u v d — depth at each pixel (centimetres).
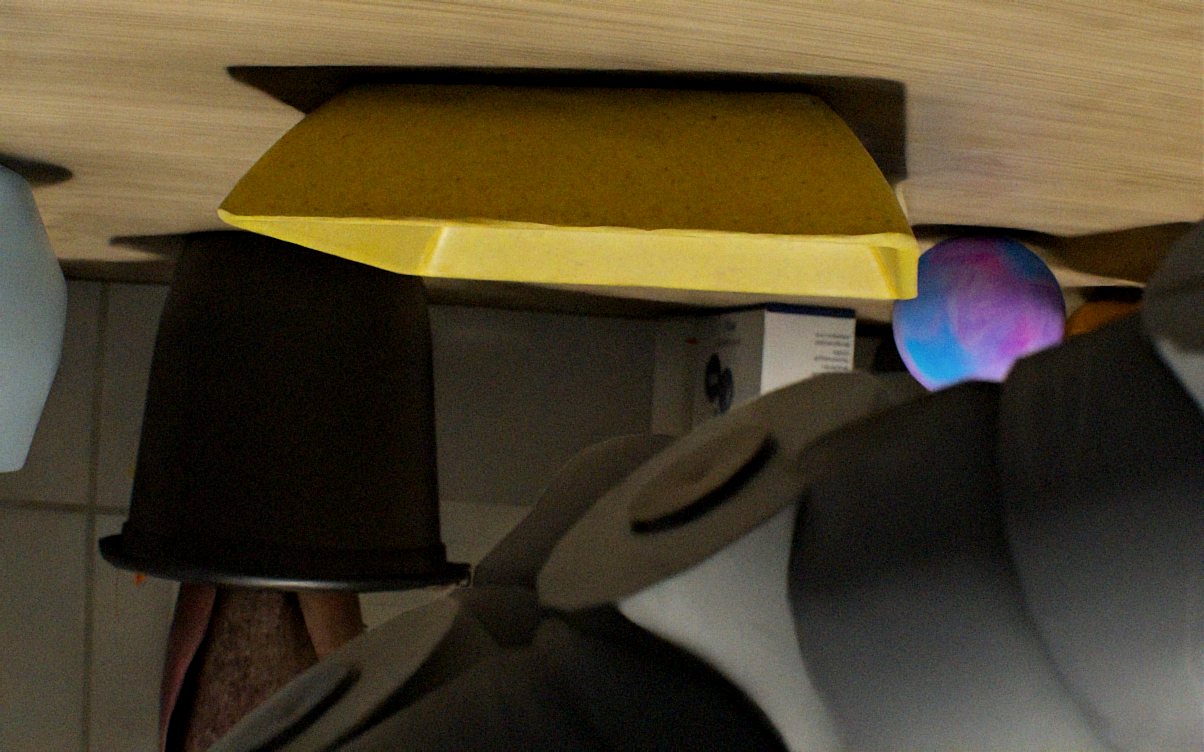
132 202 37.5
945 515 5.2
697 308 65.0
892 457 5.4
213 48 19.7
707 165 19.5
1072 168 24.9
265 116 24.7
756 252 27.0
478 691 5.9
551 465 75.1
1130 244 34.1
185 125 25.8
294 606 43.0
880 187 19.1
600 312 71.7
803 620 5.5
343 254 24.7
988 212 30.8
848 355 59.4
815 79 19.7
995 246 32.9
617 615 5.8
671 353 67.5
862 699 5.4
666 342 67.8
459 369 74.1
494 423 74.5
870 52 18.0
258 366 42.0
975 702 5.1
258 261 42.6
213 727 41.8
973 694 5.1
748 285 27.3
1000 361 32.4
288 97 22.9
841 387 6.4
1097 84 18.7
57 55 20.4
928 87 19.7
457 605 7.1
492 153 20.0
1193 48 16.4
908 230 18.9
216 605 42.6
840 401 6.2
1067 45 16.9
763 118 19.9
